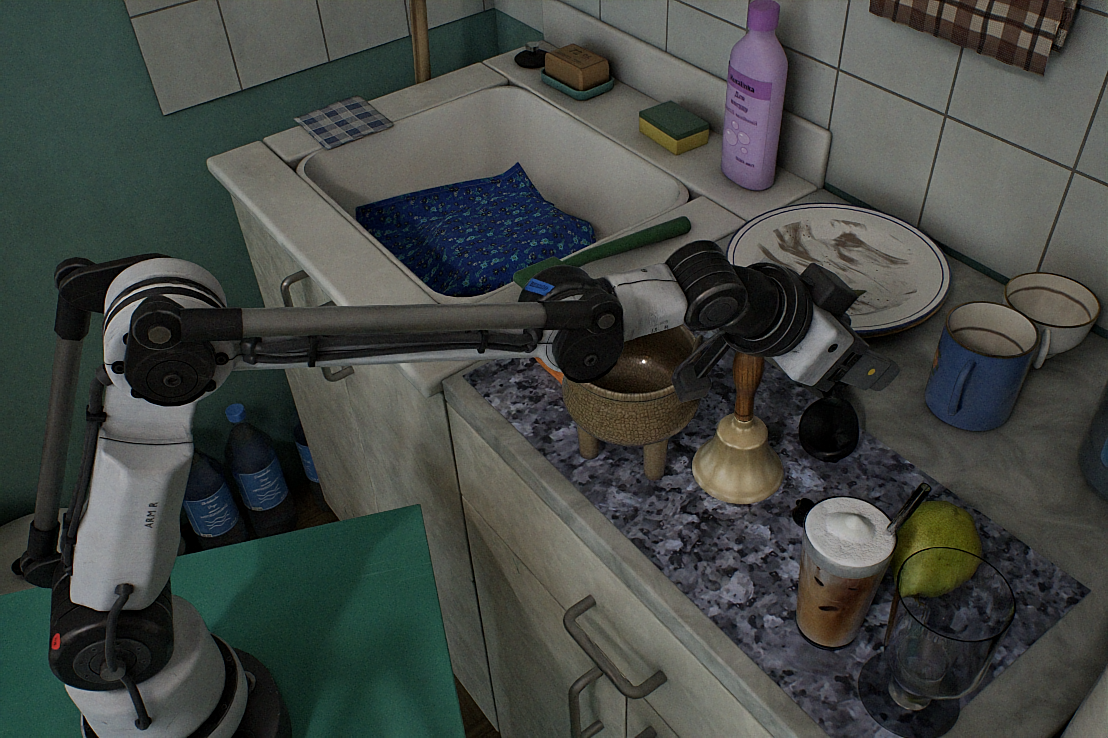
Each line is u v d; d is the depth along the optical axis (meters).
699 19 1.297
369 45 1.595
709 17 1.280
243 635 0.912
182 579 0.963
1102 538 0.817
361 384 1.266
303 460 1.879
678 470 0.891
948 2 0.930
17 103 1.327
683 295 0.653
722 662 0.747
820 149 1.207
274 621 0.922
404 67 1.661
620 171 1.347
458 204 1.521
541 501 0.914
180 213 1.554
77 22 1.319
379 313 0.533
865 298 1.046
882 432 0.917
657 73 1.400
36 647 0.912
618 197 1.373
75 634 0.634
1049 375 0.965
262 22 1.468
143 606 0.652
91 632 0.635
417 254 1.412
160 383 0.527
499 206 1.428
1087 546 0.811
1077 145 0.945
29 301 1.482
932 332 1.020
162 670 0.692
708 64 1.320
